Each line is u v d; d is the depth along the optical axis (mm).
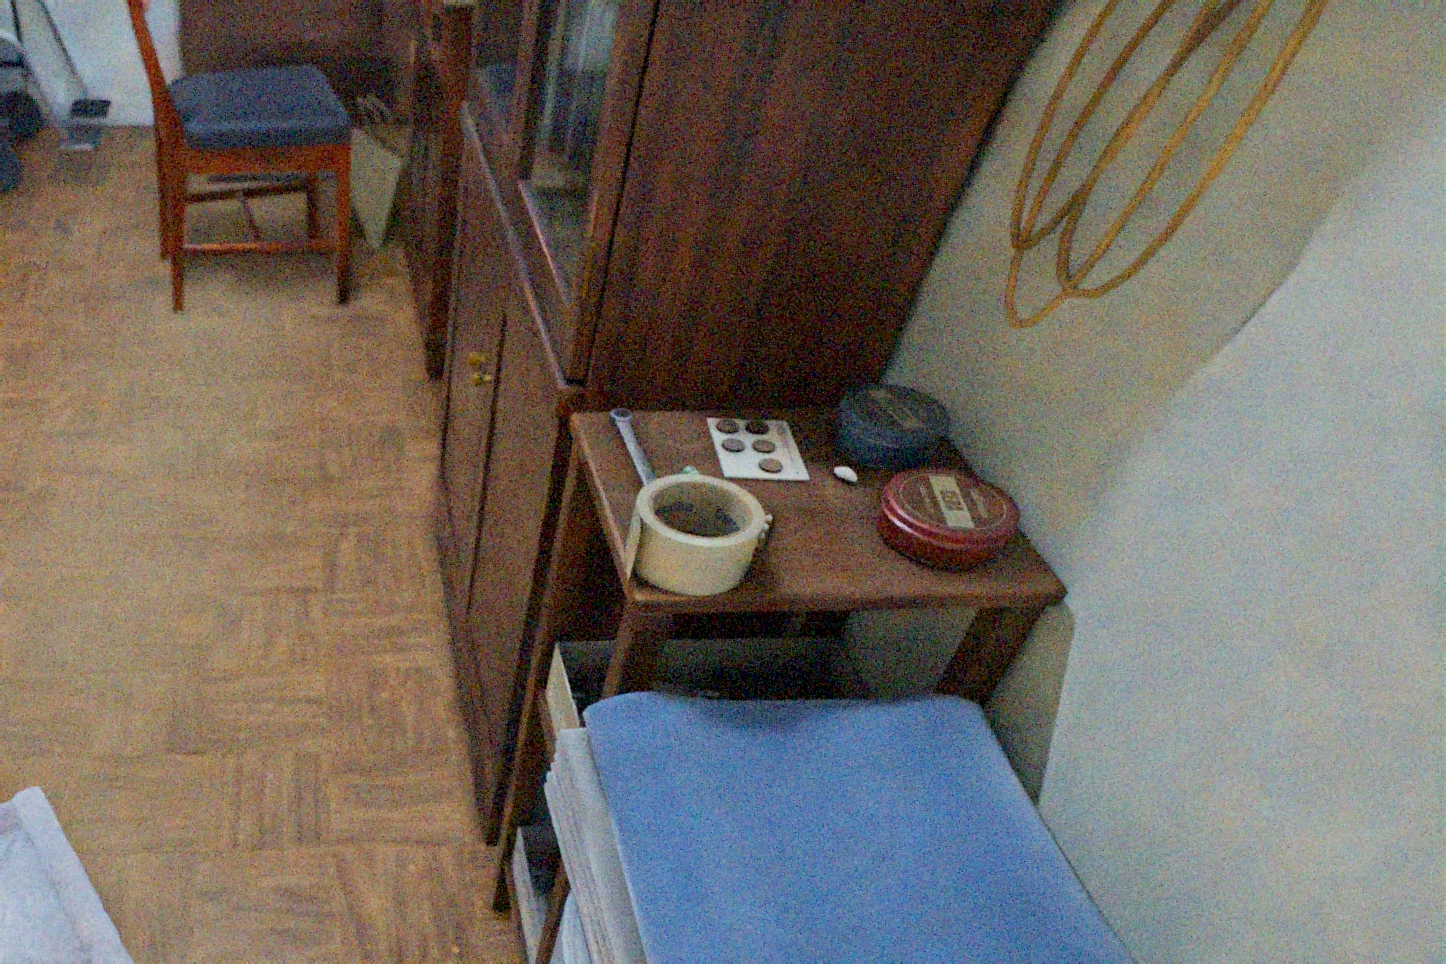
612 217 1038
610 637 1419
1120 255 873
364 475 2441
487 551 1695
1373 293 717
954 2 939
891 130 997
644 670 950
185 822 1753
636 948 797
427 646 2051
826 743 895
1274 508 749
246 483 2414
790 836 833
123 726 1899
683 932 762
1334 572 716
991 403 1010
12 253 3211
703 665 1274
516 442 1456
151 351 2817
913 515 911
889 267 1084
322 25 3767
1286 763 740
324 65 3851
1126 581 855
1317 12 719
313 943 1599
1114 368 871
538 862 1503
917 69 967
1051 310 870
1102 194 896
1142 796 844
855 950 764
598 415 1079
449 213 2433
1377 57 745
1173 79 855
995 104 992
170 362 2779
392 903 1649
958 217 1062
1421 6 736
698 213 1038
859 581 903
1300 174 764
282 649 2041
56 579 2175
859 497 986
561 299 1174
